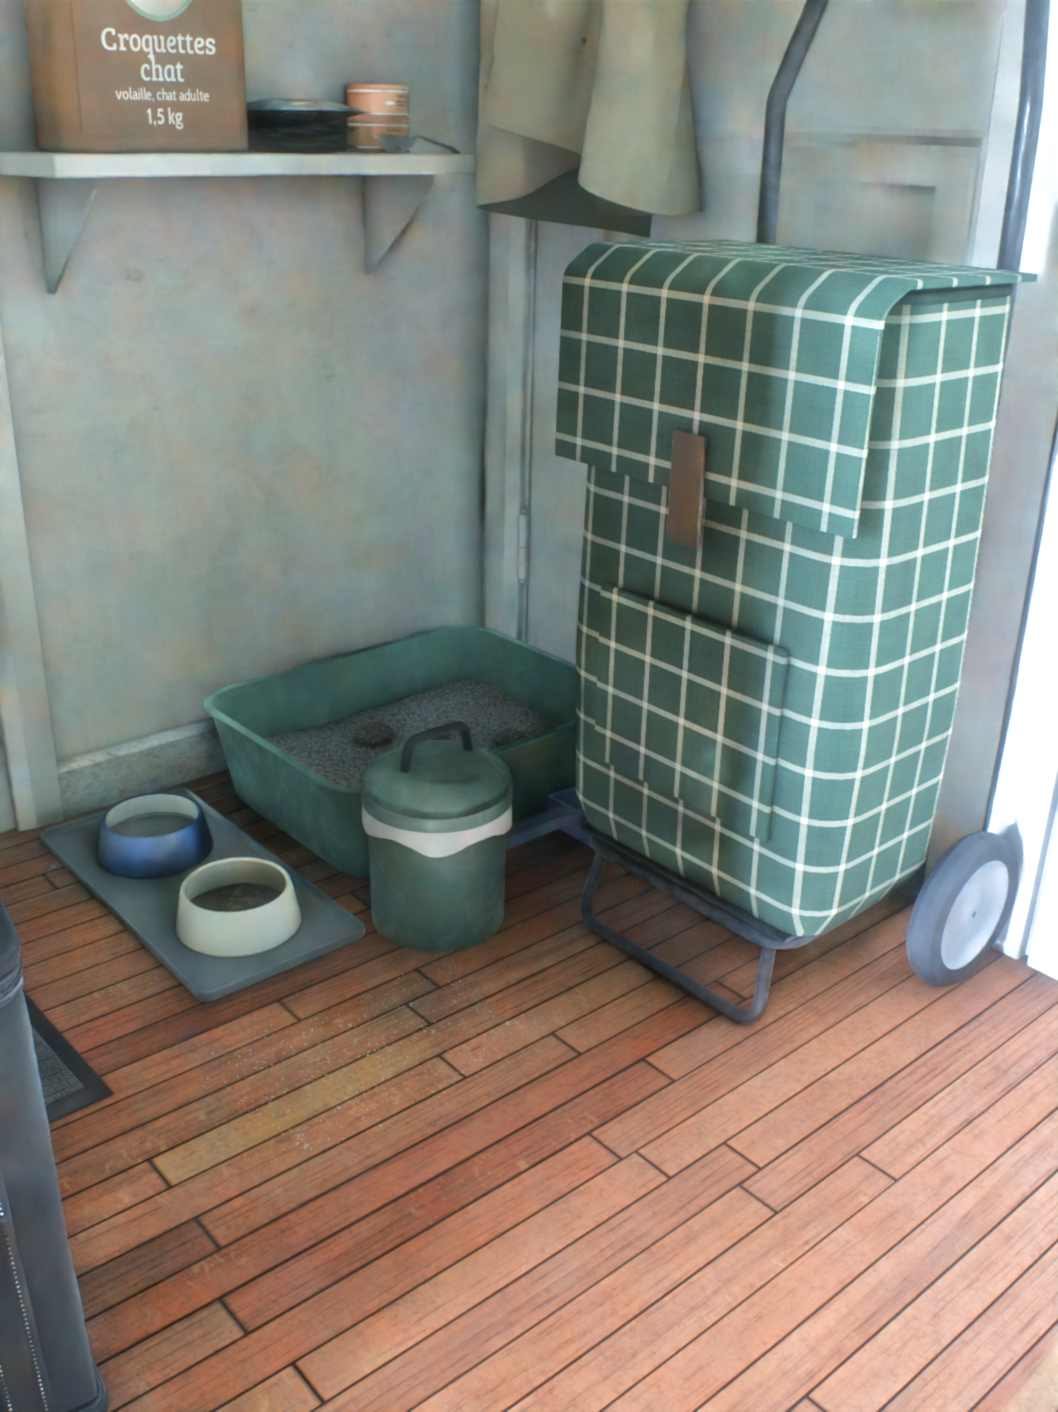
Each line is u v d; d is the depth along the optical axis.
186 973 1.276
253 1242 0.973
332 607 1.736
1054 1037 1.221
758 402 1.019
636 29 1.230
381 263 1.616
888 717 1.094
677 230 1.467
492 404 1.756
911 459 1.003
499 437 1.762
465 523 1.839
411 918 1.316
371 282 1.615
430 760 1.309
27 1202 0.731
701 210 1.406
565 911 1.404
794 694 1.084
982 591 1.283
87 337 1.406
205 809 1.581
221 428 1.546
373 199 1.555
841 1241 0.987
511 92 1.358
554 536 1.753
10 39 1.257
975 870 1.232
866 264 1.048
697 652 1.149
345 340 1.618
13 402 1.376
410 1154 1.064
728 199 1.403
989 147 1.162
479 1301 0.929
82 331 1.400
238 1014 1.226
